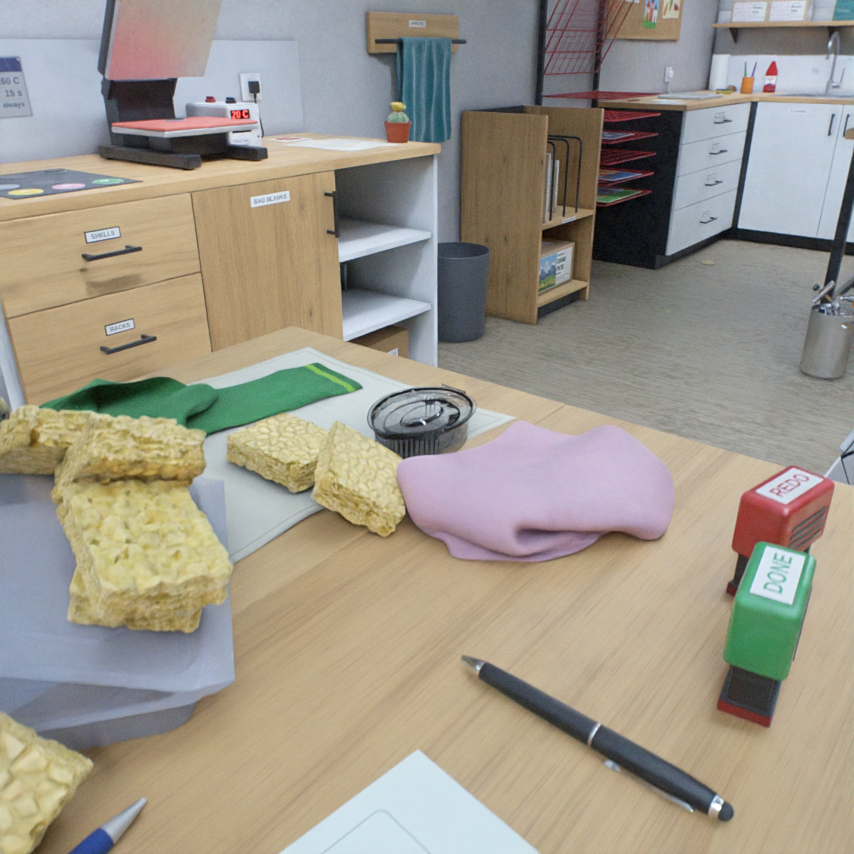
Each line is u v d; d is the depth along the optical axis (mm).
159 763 342
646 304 4018
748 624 340
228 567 348
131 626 354
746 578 352
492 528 460
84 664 331
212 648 360
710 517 519
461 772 337
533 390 3014
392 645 409
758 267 4688
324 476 475
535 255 3584
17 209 1571
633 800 324
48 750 287
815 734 355
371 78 3098
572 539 481
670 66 5118
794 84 5319
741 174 5148
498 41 3657
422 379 736
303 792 328
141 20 1961
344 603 440
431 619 427
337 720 363
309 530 506
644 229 4591
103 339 1788
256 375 742
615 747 337
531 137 3394
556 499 472
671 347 3442
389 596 445
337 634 417
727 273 4565
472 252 3585
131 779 334
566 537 478
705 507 531
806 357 3129
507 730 358
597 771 337
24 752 284
